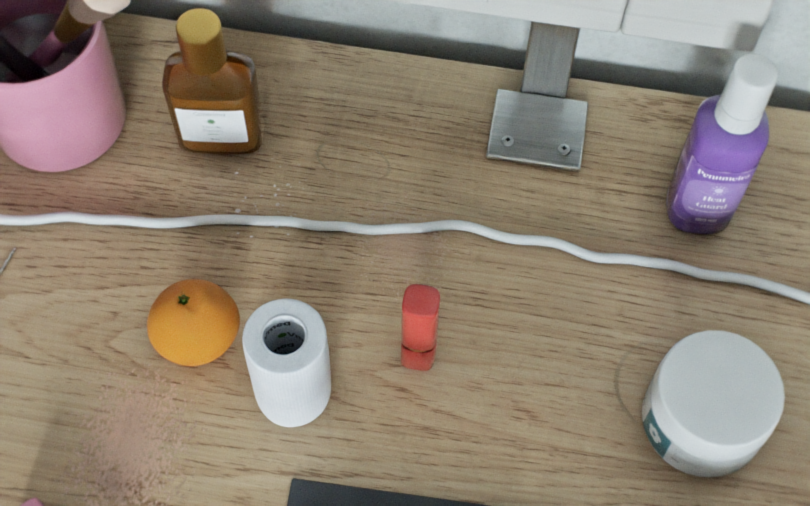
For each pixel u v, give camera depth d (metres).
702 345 0.666
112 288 0.738
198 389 0.708
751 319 0.729
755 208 0.766
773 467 0.686
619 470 0.685
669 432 0.657
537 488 0.680
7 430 0.696
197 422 0.698
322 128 0.793
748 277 0.736
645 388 0.708
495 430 0.696
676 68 0.820
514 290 0.738
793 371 0.714
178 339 0.678
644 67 0.825
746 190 0.772
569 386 0.709
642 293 0.737
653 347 0.721
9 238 0.754
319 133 0.791
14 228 0.758
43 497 0.677
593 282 0.741
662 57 0.813
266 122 0.795
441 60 0.819
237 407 0.702
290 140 0.789
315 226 0.753
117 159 0.782
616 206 0.766
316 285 0.740
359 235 0.756
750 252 0.751
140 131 0.792
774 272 0.744
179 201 0.767
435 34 0.834
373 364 0.715
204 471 0.684
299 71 0.815
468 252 0.750
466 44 0.837
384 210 0.764
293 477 0.683
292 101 0.803
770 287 0.734
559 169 0.779
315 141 0.789
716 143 0.676
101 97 0.741
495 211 0.764
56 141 0.743
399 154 0.784
